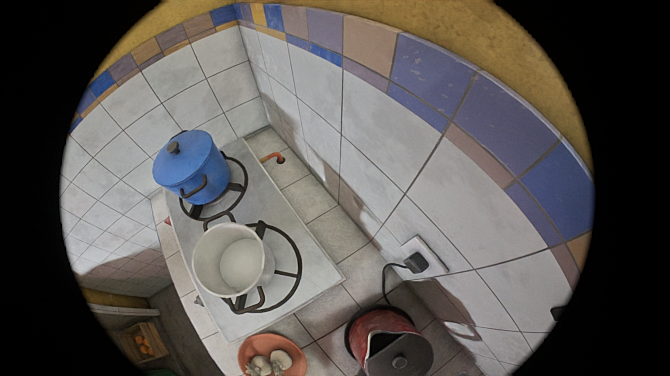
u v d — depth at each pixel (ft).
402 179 0.895
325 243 1.888
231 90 1.864
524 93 0.298
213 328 1.499
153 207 2.118
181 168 1.289
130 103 1.232
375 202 1.286
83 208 1.426
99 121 1.084
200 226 1.684
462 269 0.839
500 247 0.568
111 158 1.433
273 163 2.342
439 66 0.420
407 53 0.470
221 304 1.367
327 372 1.322
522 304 0.533
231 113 2.094
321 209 2.052
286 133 2.140
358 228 1.947
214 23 1.172
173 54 1.184
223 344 1.428
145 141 1.629
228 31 1.317
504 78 0.321
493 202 0.521
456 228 0.745
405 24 0.433
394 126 0.732
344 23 0.556
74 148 0.987
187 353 3.365
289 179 2.230
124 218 2.051
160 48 1.053
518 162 0.382
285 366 1.249
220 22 1.195
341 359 1.382
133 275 2.970
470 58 0.362
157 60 1.123
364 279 1.719
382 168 0.985
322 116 1.189
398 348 0.857
